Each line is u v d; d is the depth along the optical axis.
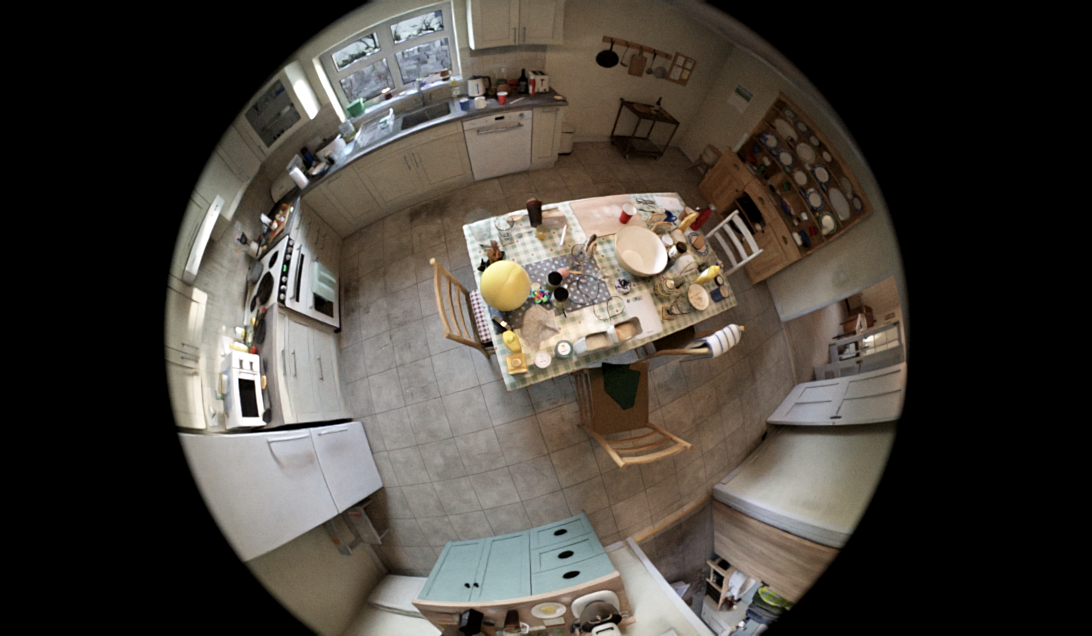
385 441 1.618
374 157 1.300
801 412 1.351
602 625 0.440
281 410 0.797
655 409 1.774
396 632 0.446
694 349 1.059
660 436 1.727
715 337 0.985
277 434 0.678
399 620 0.608
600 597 0.643
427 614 0.568
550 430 1.715
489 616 0.610
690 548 1.452
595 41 0.951
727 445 1.711
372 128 1.243
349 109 0.978
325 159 1.130
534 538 1.305
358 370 1.726
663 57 1.019
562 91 1.615
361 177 1.407
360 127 1.223
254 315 0.881
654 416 1.762
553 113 1.493
